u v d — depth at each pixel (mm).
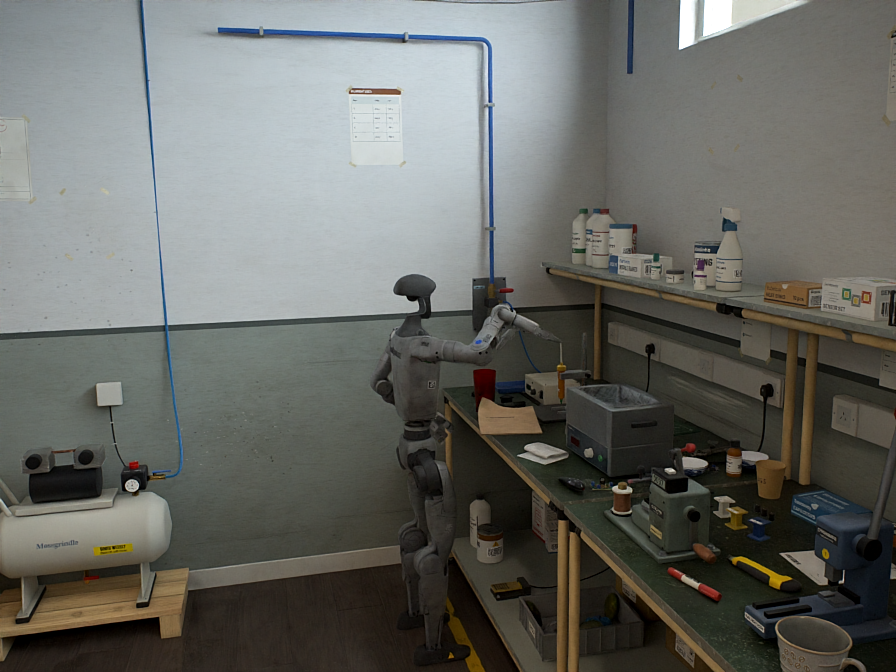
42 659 2744
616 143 3285
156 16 2868
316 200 3112
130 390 3053
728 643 1386
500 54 3200
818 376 2173
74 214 2906
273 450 3228
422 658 2662
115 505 2855
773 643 1384
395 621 2957
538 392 3050
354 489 3340
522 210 3328
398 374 2597
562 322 3454
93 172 2899
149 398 3075
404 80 3123
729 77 2495
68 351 2975
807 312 1769
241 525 3245
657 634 2621
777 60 2266
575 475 2245
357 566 3386
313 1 2993
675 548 1707
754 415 2466
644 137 3051
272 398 3193
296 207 3098
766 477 2035
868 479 2014
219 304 3084
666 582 1610
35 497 2783
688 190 2766
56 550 2756
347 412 3279
